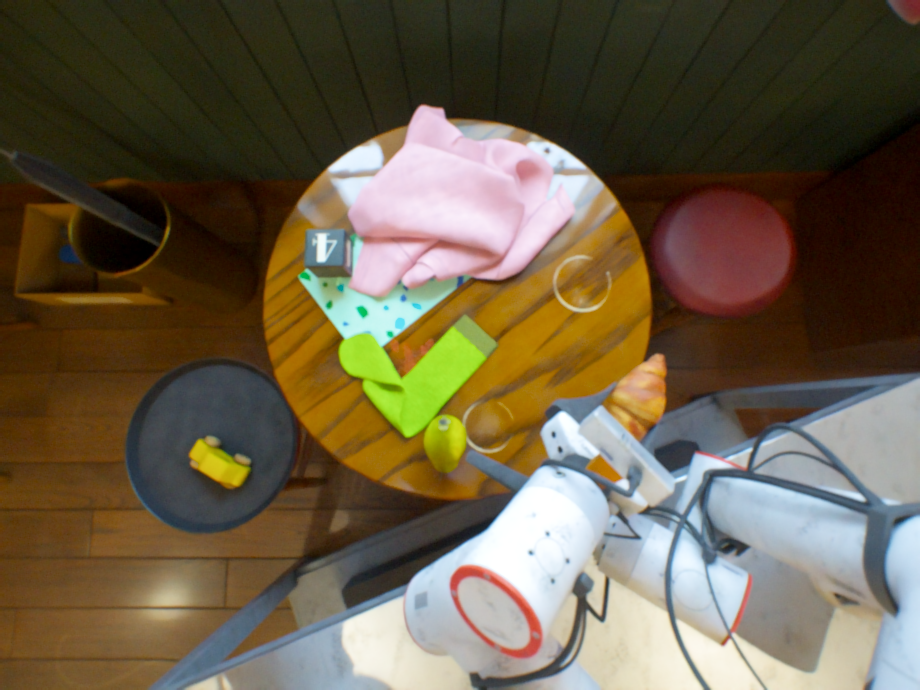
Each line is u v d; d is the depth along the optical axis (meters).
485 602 0.357
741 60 0.955
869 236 1.249
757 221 1.061
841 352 1.470
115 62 0.951
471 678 0.420
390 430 0.736
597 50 0.924
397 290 0.767
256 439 1.012
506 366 0.746
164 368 1.511
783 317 1.489
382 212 0.736
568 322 0.754
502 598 0.344
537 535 0.373
